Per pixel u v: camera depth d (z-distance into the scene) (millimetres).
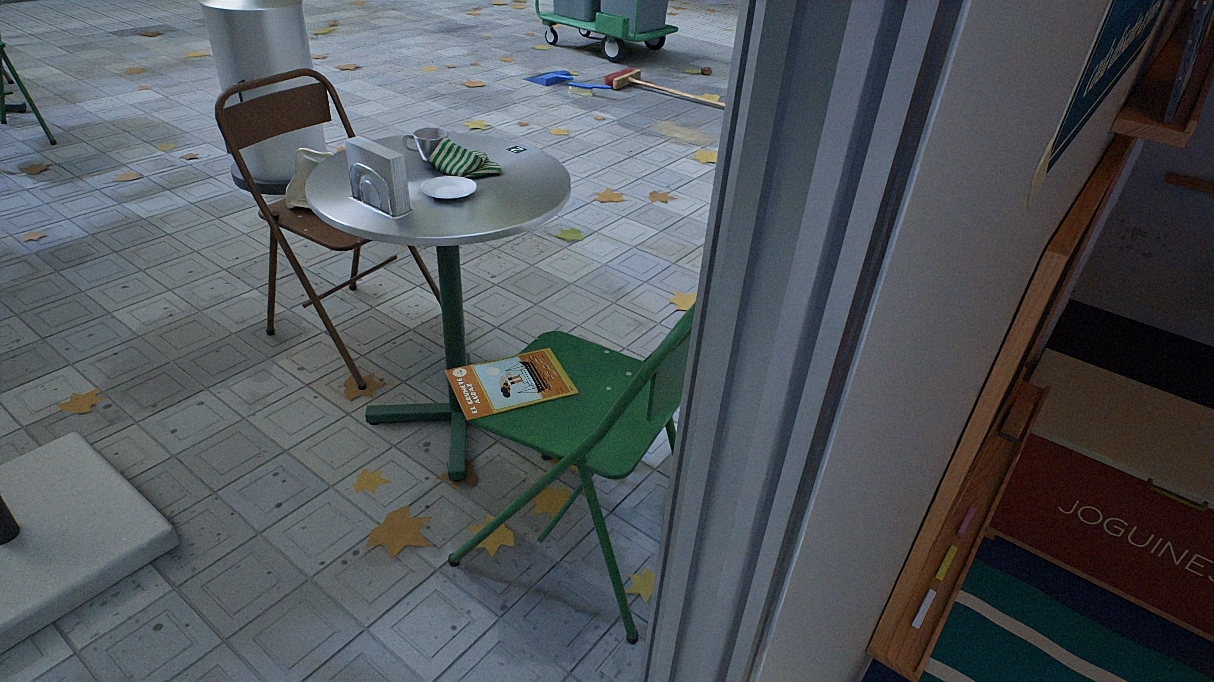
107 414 2078
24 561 1593
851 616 580
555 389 1560
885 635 1036
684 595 241
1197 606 1637
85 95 4157
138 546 1646
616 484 1975
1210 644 1681
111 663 1493
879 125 147
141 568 1678
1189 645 1675
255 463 1960
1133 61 648
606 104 4574
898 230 182
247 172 2044
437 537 1797
